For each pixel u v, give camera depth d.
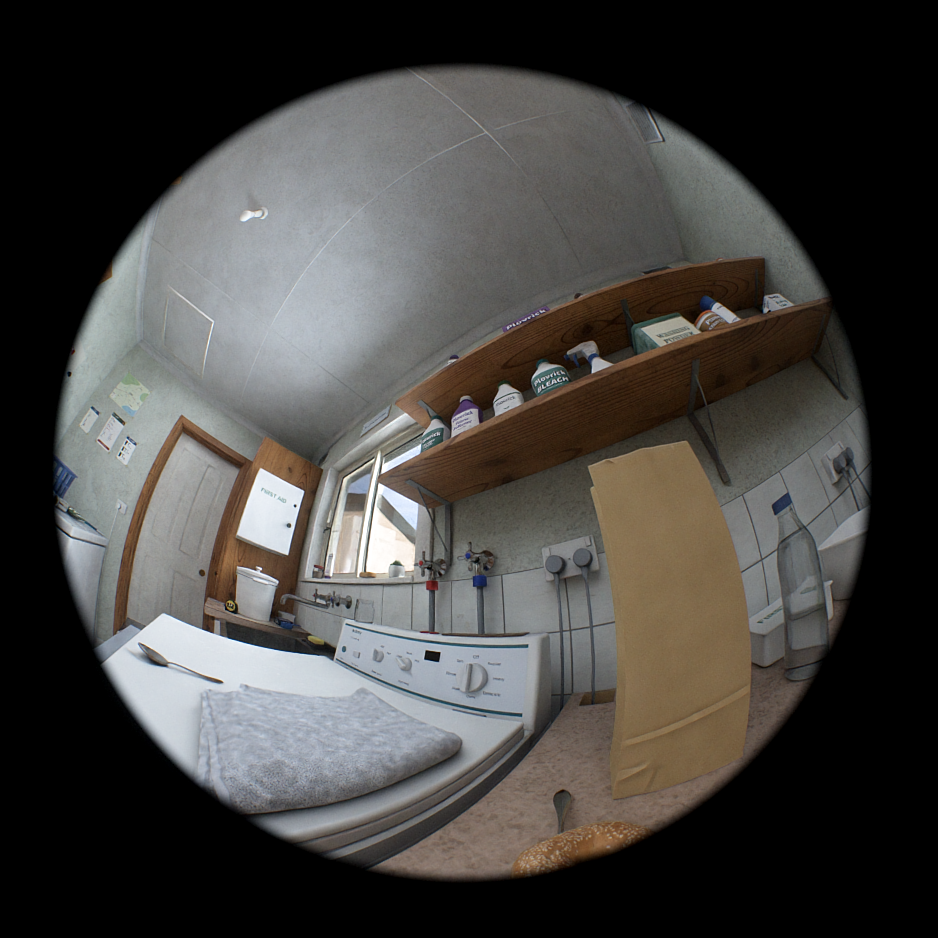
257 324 0.903
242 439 1.526
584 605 0.395
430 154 0.317
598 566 0.397
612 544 0.160
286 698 0.133
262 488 1.140
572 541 0.453
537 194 0.493
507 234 0.703
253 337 0.971
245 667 0.190
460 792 0.070
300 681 0.243
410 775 0.075
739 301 0.253
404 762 0.084
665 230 0.425
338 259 0.740
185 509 0.951
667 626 0.103
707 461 0.338
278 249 0.571
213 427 1.267
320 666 0.368
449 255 0.806
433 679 0.334
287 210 0.395
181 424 0.956
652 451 0.177
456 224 0.666
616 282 0.746
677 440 0.406
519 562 0.534
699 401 0.357
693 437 0.379
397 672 0.378
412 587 0.680
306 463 1.619
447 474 0.607
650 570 0.133
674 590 0.114
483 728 0.184
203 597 0.855
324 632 0.841
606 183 0.333
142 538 0.497
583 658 0.336
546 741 0.152
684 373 0.308
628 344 0.571
